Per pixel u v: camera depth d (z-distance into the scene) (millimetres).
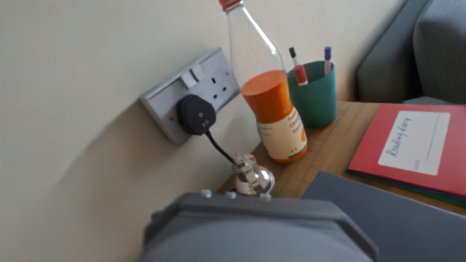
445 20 546
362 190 259
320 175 301
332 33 617
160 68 305
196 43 336
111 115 272
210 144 384
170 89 283
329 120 410
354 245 79
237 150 432
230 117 406
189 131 288
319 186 288
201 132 296
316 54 577
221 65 332
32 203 234
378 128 342
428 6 629
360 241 101
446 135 285
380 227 221
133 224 312
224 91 343
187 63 331
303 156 380
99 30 251
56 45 228
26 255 237
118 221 298
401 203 230
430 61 576
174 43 313
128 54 275
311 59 564
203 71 312
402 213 222
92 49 249
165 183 337
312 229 91
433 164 263
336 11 614
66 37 232
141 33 281
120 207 297
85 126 256
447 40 551
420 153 280
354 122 392
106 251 293
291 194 329
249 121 442
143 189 315
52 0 221
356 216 239
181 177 354
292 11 482
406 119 333
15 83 212
